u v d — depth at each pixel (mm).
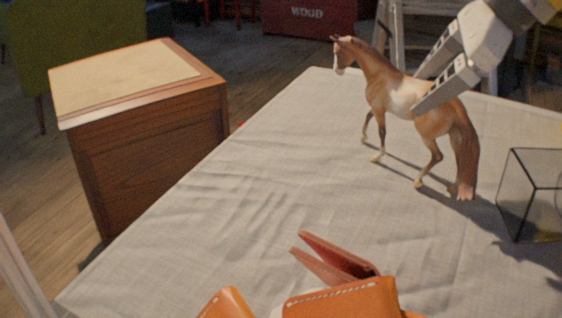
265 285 398
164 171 1099
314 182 529
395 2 1504
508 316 346
